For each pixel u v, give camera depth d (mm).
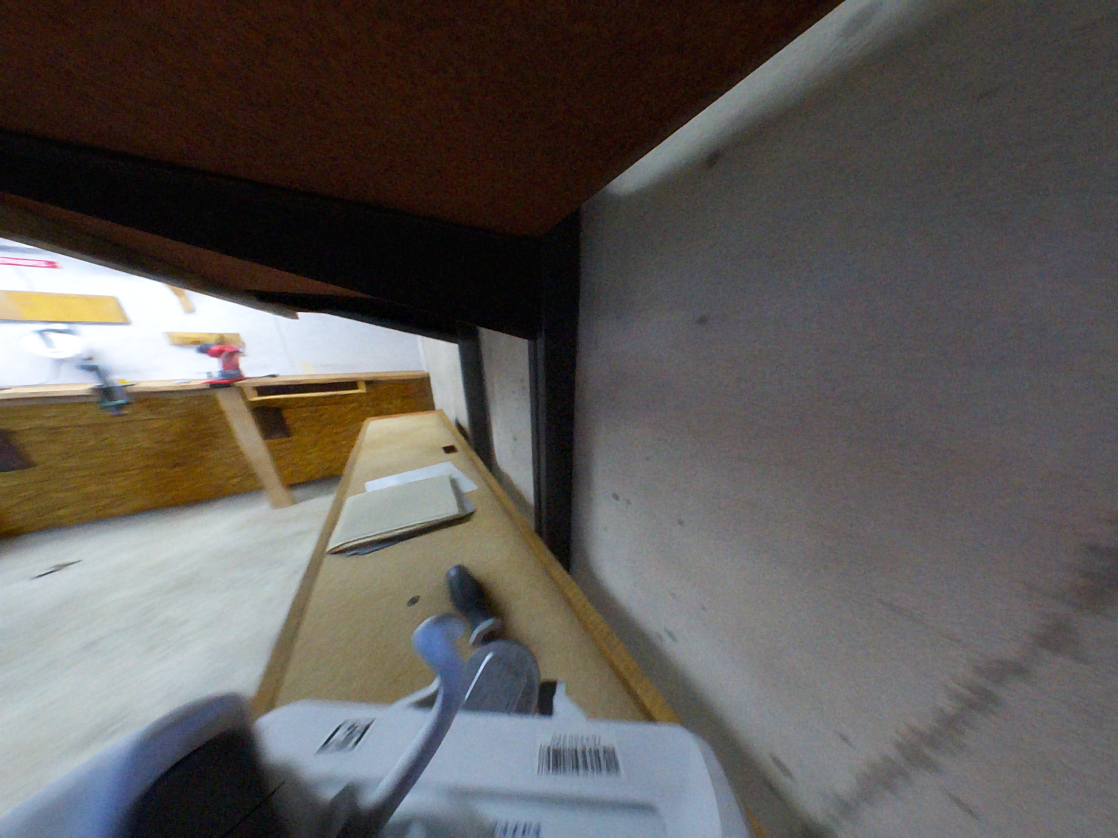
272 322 1644
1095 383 77
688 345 181
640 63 90
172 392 1513
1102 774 87
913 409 106
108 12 76
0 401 1261
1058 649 89
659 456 222
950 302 94
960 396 96
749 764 204
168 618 988
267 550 1320
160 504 1663
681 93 101
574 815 84
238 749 55
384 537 399
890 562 119
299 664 245
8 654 873
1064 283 78
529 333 276
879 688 131
